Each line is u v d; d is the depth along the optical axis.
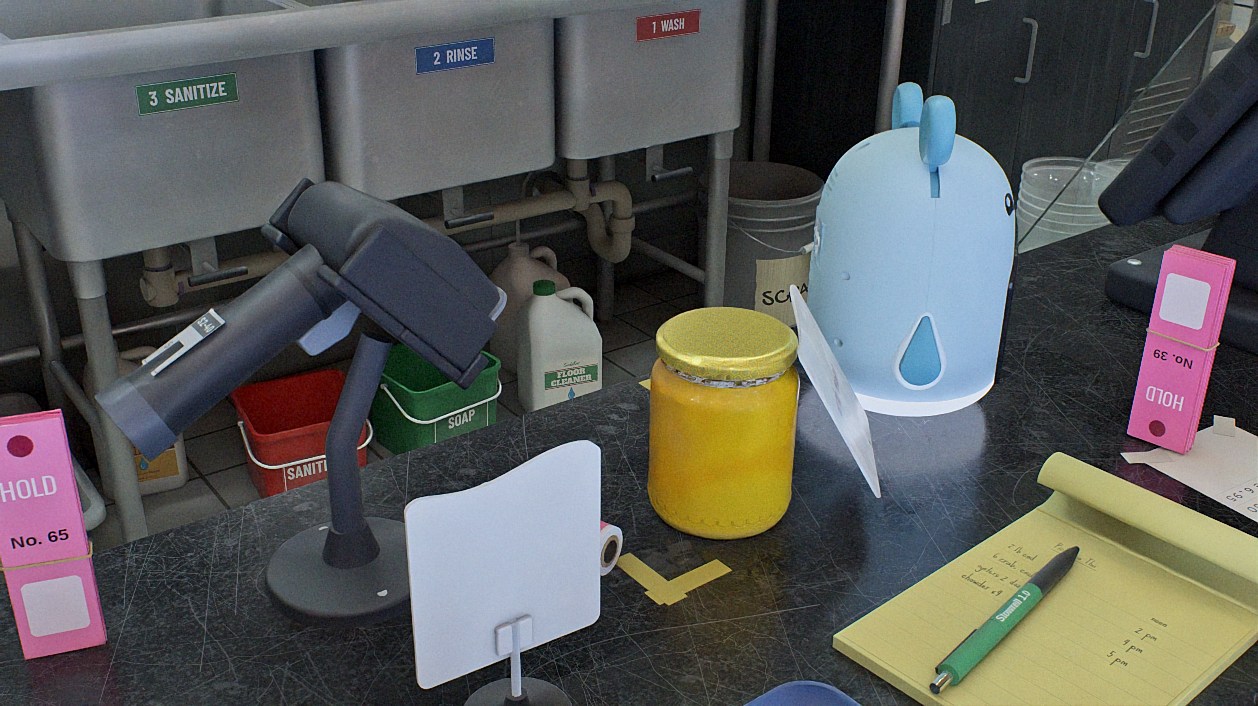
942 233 0.720
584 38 2.273
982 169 0.733
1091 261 1.035
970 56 2.944
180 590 0.626
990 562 0.644
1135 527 0.666
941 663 0.567
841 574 0.646
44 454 0.541
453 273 0.571
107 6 2.223
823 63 3.138
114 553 0.653
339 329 0.576
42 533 0.555
